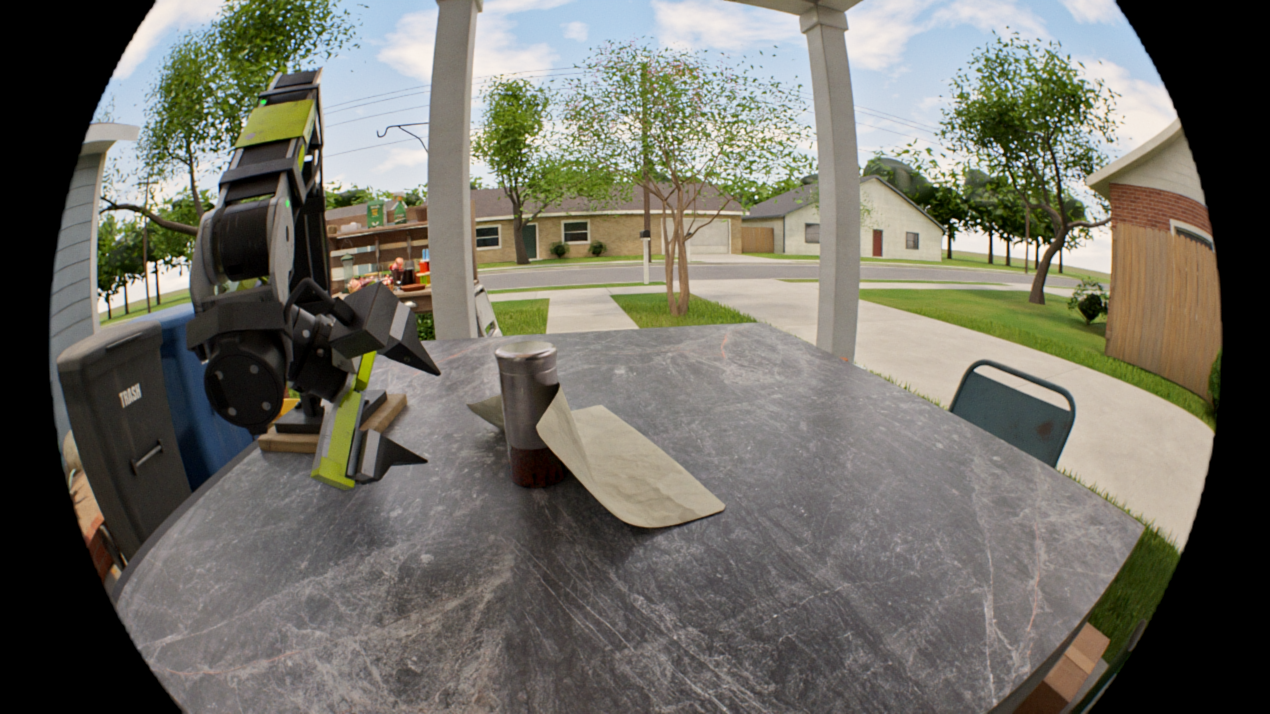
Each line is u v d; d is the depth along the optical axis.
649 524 0.358
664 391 0.708
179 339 1.149
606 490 0.422
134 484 0.709
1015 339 4.466
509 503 0.399
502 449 0.512
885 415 0.564
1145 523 0.772
